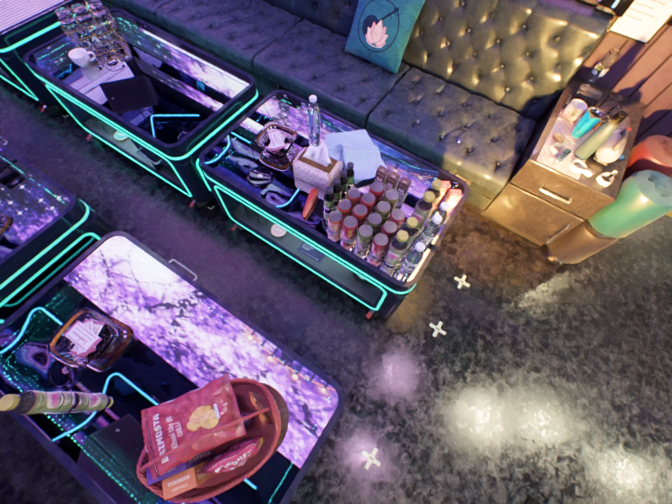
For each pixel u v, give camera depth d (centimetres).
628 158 162.9
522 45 180.5
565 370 175.2
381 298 149.4
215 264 193.1
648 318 190.9
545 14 165.9
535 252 207.3
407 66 218.1
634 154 164.4
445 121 196.1
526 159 166.0
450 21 191.3
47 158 222.2
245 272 191.8
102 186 214.1
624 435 162.4
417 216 131.0
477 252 205.3
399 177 139.6
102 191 212.3
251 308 182.3
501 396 167.8
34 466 145.4
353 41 212.9
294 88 213.0
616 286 199.2
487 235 211.3
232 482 88.4
